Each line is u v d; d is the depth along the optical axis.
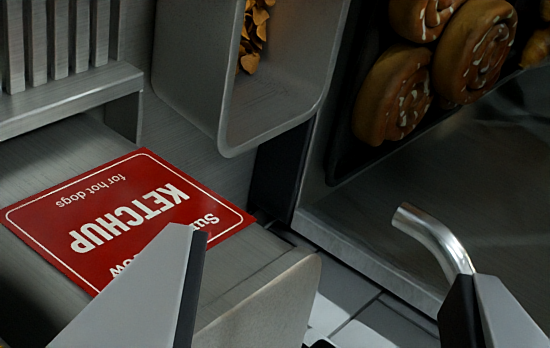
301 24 0.537
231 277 0.359
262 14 0.543
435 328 0.682
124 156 0.424
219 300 0.343
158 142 0.557
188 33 0.466
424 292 0.611
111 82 0.439
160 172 0.417
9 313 0.370
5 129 0.393
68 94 0.421
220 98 0.459
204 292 0.349
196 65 0.471
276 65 0.564
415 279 0.621
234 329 0.344
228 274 0.361
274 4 0.543
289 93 0.558
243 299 0.345
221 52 0.452
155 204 0.394
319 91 0.551
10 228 0.363
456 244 0.260
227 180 0.659
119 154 0.425
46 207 0.379
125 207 0.388
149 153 0.430
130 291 0.086
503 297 0.097
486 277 0.099
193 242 0.096
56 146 0.422
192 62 0.473
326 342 0.600
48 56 0.431
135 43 0.486
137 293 0.086
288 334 0.392
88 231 0.369
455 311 0.098
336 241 0.651
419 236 0.264
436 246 0.261
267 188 0.681
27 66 0.423
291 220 0.683
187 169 0.603
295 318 0.390
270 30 0.555
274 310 0.365
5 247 0.361
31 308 0.353
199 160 0.610
